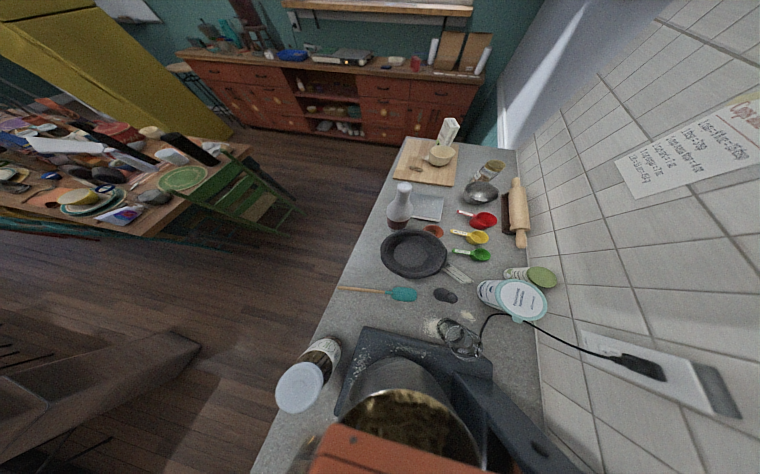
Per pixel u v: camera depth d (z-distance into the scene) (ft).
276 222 5.190
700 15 1.017
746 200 0.692
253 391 3.225
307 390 0.841
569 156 1.606
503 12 3.731
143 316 3.866
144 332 3.707
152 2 4.832
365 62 4.486
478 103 5.619
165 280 4.282
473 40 4.045
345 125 7.005
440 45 4.240
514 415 0.812
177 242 3.404
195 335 3.683
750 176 0.700
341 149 7.059
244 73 5.230
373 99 5.180
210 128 6.636
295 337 3.672
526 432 0.721
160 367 2.924
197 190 2.392
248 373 3.360
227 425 2.996
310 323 3.809
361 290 1.491
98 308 3.947
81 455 2.629
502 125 3.411
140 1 4.844
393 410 0.873
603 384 0.914
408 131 6.039
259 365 3.425
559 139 1.801
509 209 1.852
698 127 0.877
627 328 0.895
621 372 0.795
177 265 4.483
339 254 4.662
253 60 4.772
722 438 0.594
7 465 2.609
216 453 2.830
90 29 3.959
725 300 0.668
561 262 1.352
